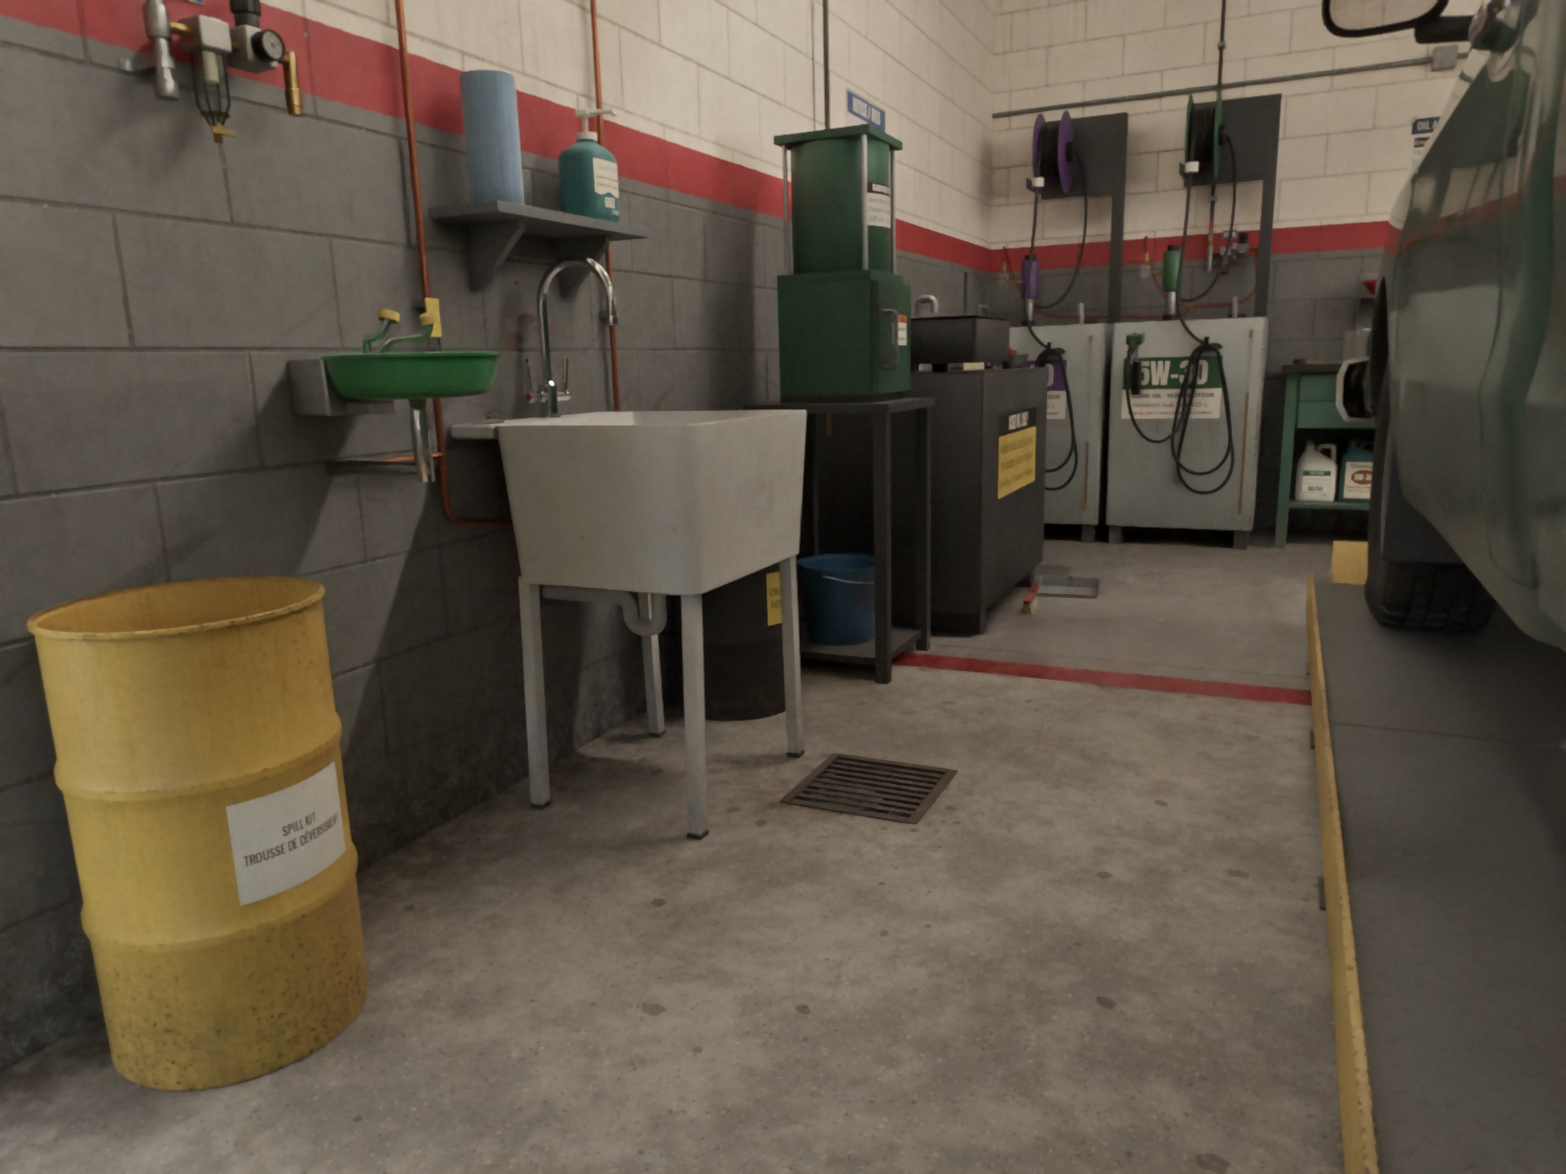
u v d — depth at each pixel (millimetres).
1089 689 3111
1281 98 5237
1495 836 1499
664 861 2104
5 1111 1433
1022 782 2444
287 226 1852
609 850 2158
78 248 1536
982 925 1832
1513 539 1131
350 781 2063
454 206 2118
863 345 3098
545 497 2179
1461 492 1416
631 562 2129
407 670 2181
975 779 2469
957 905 1902
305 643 1485
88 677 1338
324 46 1897
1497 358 1179
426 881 2049
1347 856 1452
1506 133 1175
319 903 1520
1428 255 1800
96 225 1557
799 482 2468
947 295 5433
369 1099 1436
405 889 2019
